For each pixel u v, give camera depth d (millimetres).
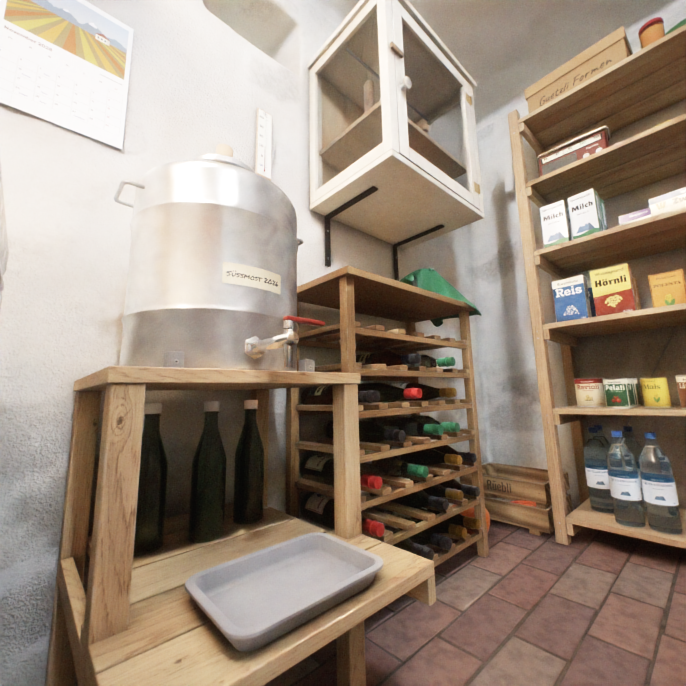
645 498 1190
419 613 919
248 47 1202
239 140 1119
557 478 1338
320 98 1350
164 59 986
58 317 751
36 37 783
